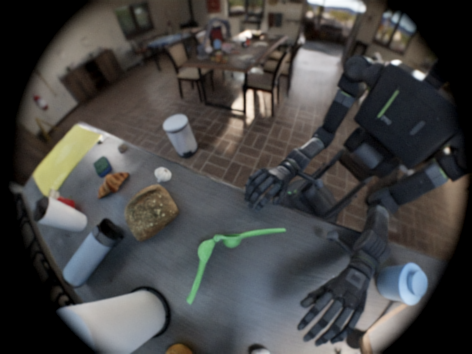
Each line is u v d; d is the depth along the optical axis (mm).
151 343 246
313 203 1053
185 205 462
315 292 222
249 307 310
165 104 2356
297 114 2112
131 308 212
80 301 272
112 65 2862
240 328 282
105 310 162
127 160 567
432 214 1187
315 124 1996
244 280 348
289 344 252
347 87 431
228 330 279
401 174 989
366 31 2720
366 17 2416
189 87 2637
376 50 2969
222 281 347
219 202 467
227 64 1436
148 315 234
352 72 384
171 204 415
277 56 2338
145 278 342
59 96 2235
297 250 384
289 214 441
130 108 2394
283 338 262
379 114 377
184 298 321
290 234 409
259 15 3449
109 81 2997
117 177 478
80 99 2500
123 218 435
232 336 270
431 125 248
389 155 441
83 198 472
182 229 422
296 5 3000
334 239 327
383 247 246
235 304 315
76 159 580
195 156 1722
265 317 295
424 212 1218
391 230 1171
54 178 521
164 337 260
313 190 1066
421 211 1230
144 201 380
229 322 290
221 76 2842
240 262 373
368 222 357
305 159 447
